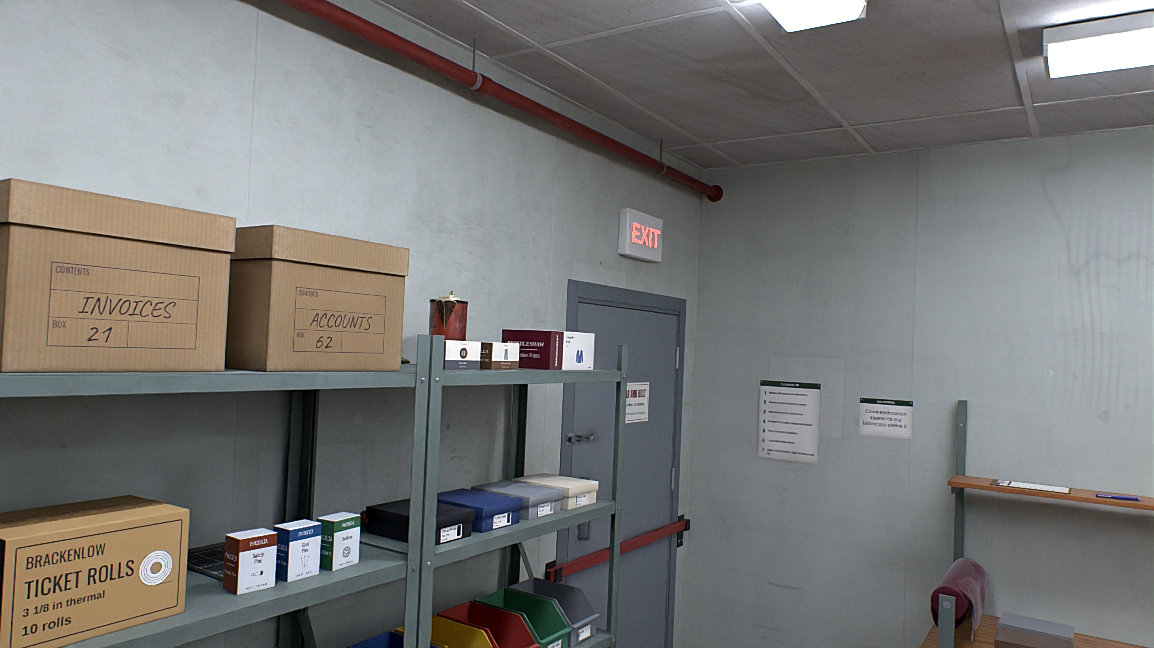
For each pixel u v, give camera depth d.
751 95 2.732
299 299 1.419
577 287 2.955
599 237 3.086
